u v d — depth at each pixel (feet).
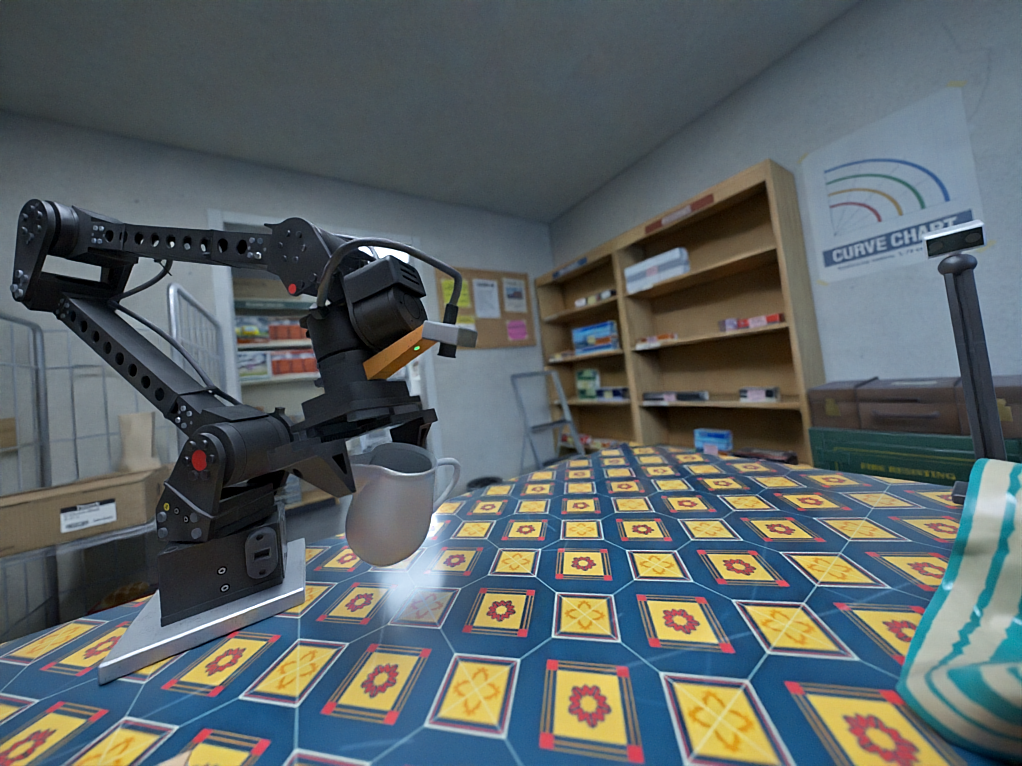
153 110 4.614
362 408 0.863
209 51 3.938
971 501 0.782
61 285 1.360
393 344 0.939
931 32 3.789
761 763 0.540
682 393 5.696
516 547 1.304
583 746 0.594
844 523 1.208
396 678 0.777
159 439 4.855
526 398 8.537
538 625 0.890
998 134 3.485
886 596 0.853
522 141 6.071
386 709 0.705
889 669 0.667
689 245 6.240
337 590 1.155
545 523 1.482
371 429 0.973
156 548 4.731
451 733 0.641
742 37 4.536
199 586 1.038
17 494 3.014
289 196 6.074
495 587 1.071
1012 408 2.835
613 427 8.115
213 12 3.556
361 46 4.080
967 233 1.213
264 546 1.103
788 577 0.963
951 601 0.774
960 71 3.649
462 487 7.344
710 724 0.606
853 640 0.740
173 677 0.856
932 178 3.858
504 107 5.256
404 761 0.603
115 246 1.279
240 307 9.694
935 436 3.162
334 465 0.813
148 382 1.296
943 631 0.722
